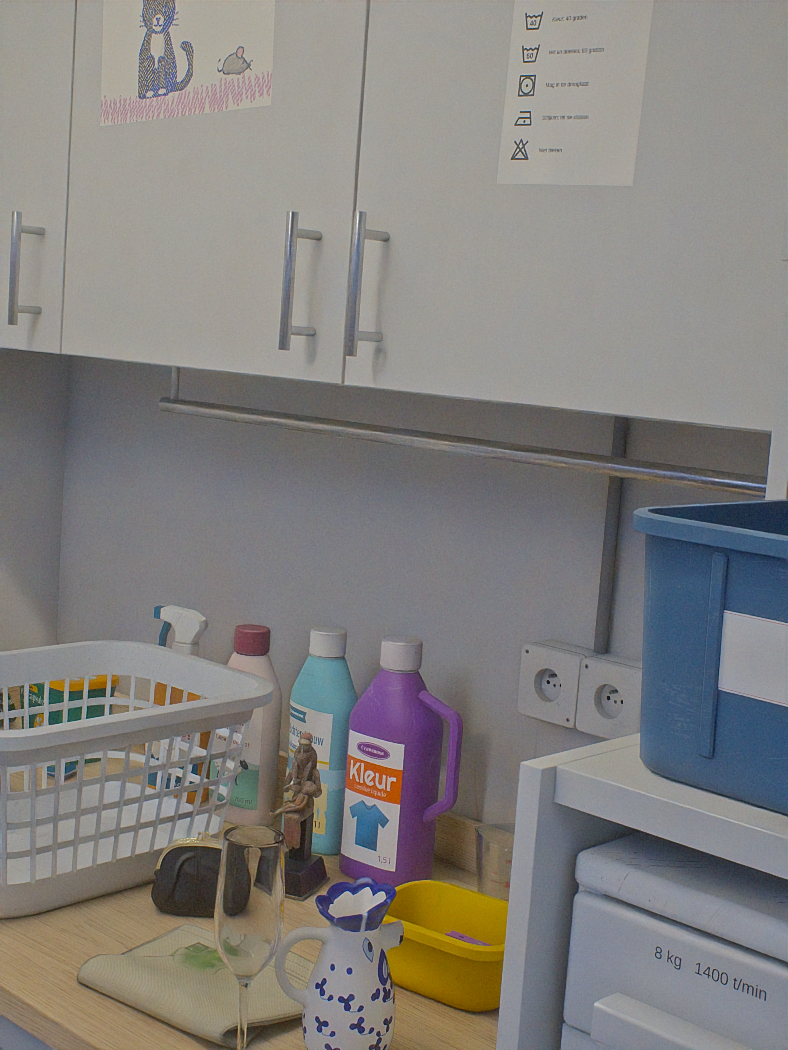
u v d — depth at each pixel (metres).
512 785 1.842
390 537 1.965
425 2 1.415
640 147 1.259
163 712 1.657
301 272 1.546
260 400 2.127
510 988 1.006
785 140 1.168
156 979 1.426
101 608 2.408
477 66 1.376
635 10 1.256
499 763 1.854
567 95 1.307
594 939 0.989
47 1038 1.407
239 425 2.160
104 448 2.384
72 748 1.597
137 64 1.715
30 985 1.462
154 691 2.044
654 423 1.679
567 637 1.775
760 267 1.188
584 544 1.752
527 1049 1.013
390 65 1.449
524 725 1.825
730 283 1.207
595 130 1.289
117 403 2.356
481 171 1.377
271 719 1.946
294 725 1.902
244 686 1.846
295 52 1.538
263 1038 1.389
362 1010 1.312
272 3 1.558
